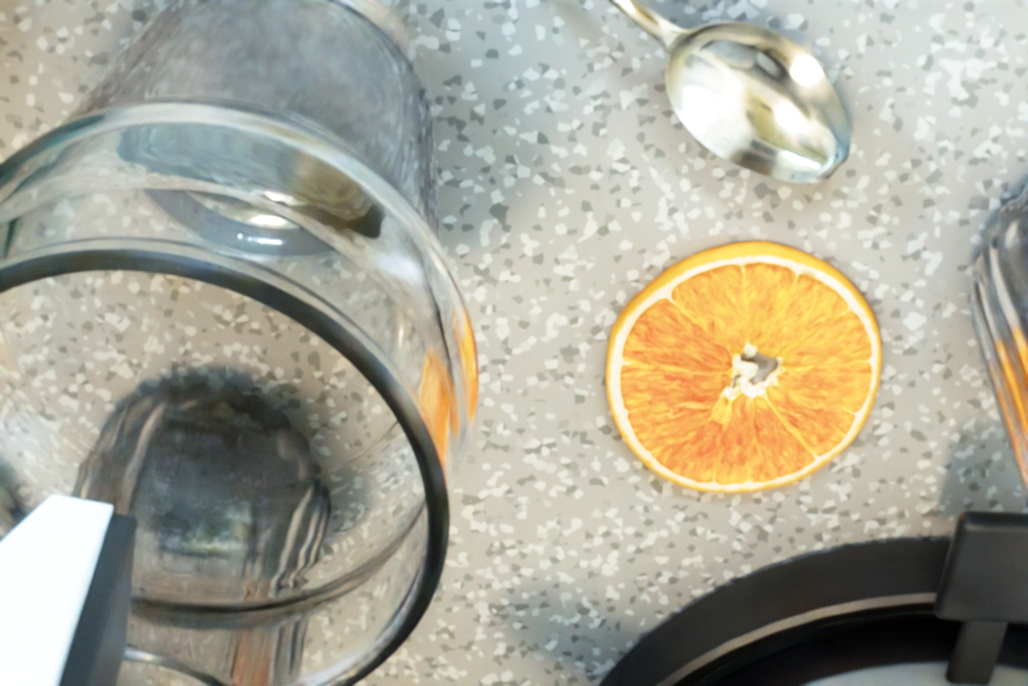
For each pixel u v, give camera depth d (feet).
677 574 1.480
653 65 1.238
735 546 1.464
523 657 1.533
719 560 1.472
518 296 1.340
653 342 1.345
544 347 1.364
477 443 1.413
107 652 0.420
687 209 1.298
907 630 1.417
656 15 1.171
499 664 1.537
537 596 1.495
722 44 1.215
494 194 1.295
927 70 1.235
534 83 1.248
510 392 1.386
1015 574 1.304
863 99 1.248
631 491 1.435
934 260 1.317
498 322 1.353
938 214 1.296
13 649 0.388
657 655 1.477
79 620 0.407
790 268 1.306
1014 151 1.267
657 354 1.350
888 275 1.324
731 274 1.313
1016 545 1.289
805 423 1.382
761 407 1.375
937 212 1.295
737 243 1.310
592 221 1.305
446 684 1.551
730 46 1.217
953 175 1.278
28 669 0.384
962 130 1.259
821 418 1.380
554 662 1.535
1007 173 1.276
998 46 1.223
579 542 1.464
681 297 1.324
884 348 1.359
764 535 1.457
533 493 1.438
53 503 0.435
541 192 1.293
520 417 1.399
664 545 1.464
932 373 1.370
